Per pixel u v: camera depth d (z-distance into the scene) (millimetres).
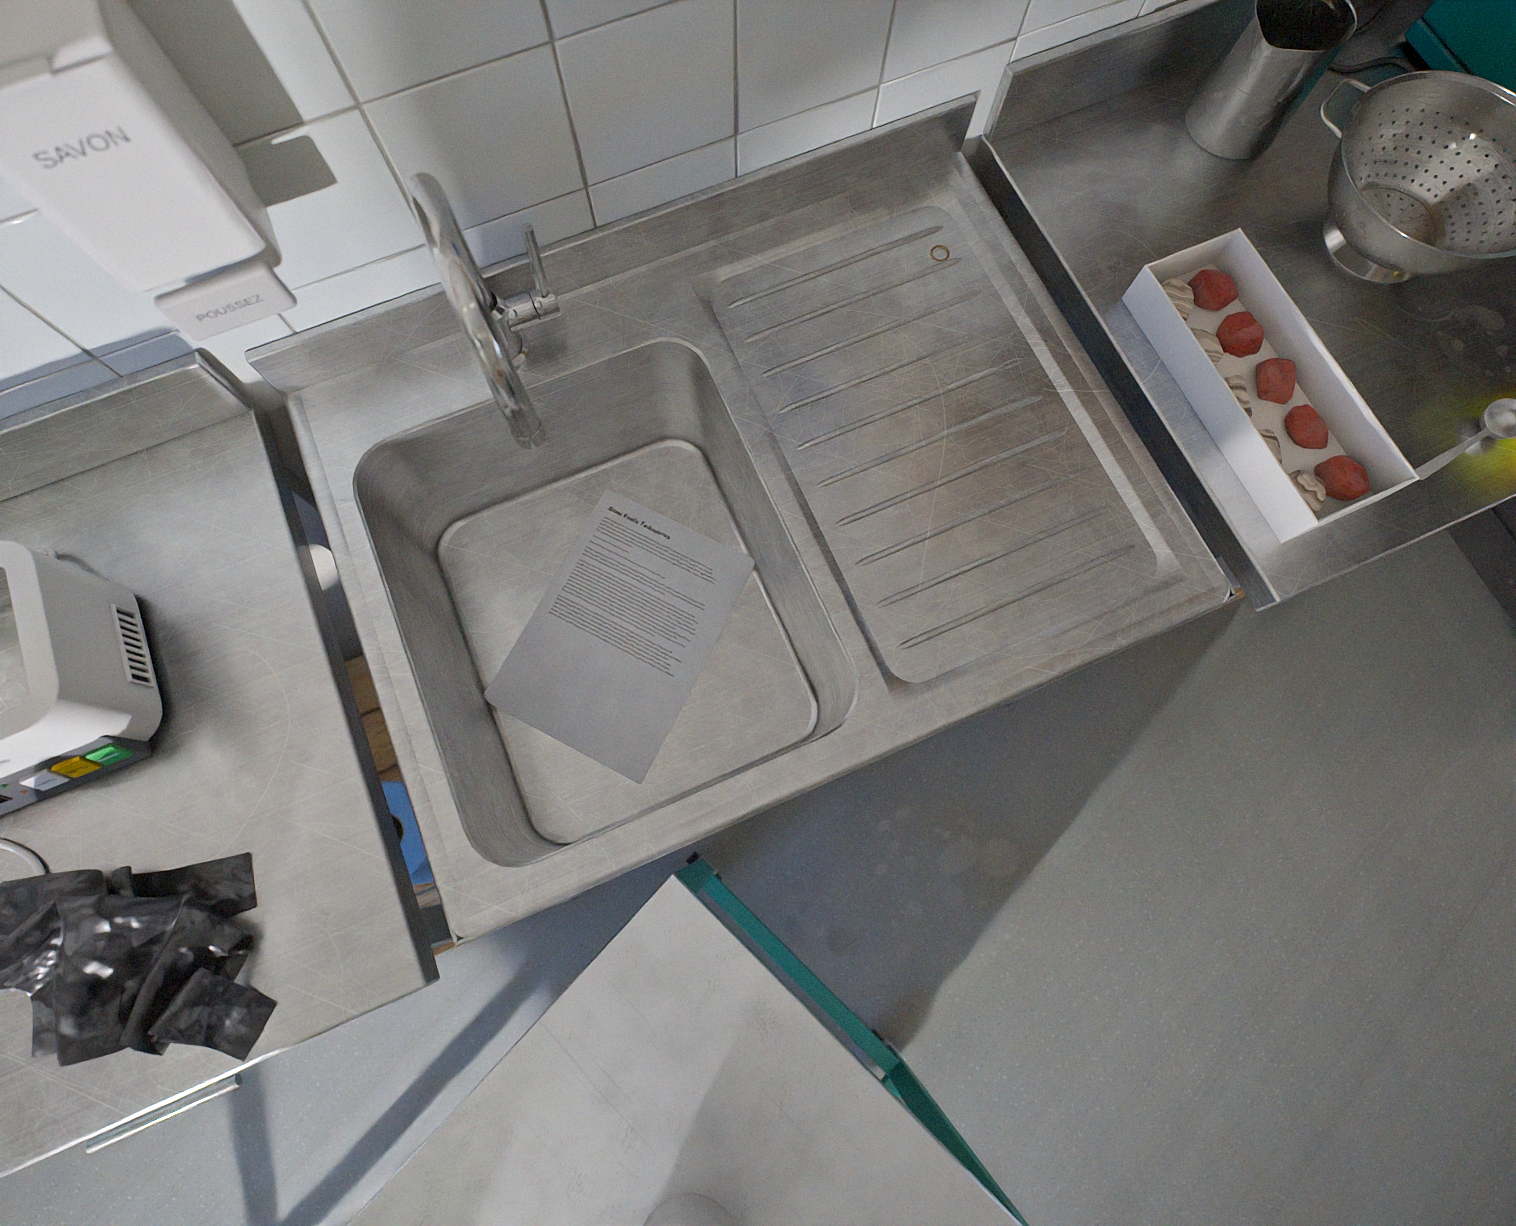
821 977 1542
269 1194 1447
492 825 823
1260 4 880
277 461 878
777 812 1625
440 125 683
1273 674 1699
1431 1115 1477
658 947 811
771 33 732
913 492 848
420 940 741
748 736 976
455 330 890
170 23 542
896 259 929
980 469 857
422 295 831
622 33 675
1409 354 886
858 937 1561
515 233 820
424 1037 1516
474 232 798
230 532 833
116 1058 701
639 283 914
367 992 715
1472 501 839
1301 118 973
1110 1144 1465
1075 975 1542
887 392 883
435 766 768
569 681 994
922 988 1537
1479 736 1663
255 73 590
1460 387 875
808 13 729
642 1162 760
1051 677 789
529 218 810
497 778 900
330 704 784
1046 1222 1433
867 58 801
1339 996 1531
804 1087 777
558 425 961
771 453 856
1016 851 1604
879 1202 751
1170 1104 1483
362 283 799
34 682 654
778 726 979
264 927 729
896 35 790
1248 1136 1468
